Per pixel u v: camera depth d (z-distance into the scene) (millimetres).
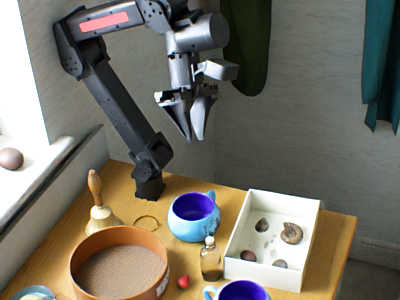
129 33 1498
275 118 2122
